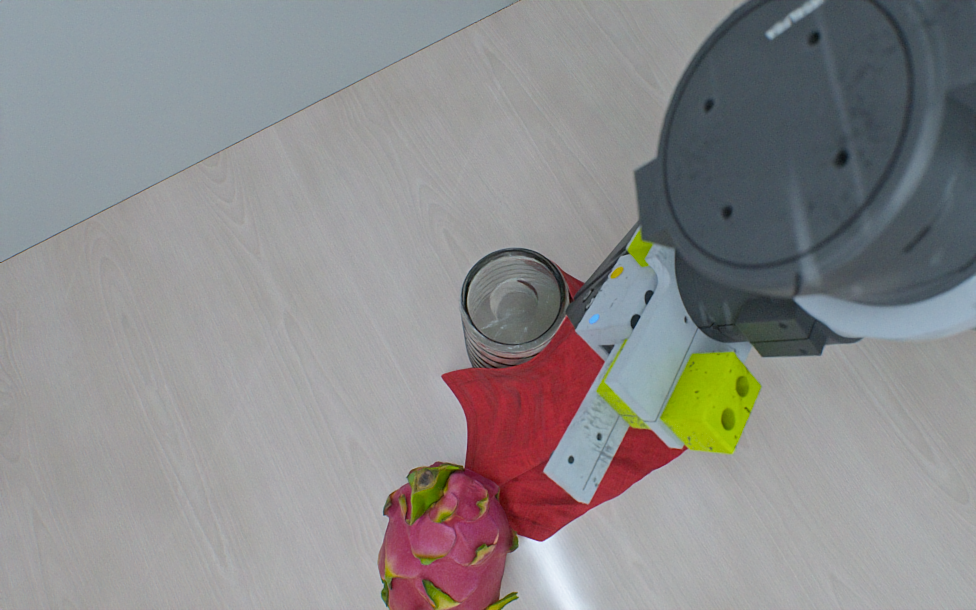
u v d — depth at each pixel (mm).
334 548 415
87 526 422
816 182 115
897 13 106
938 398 433
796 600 400
